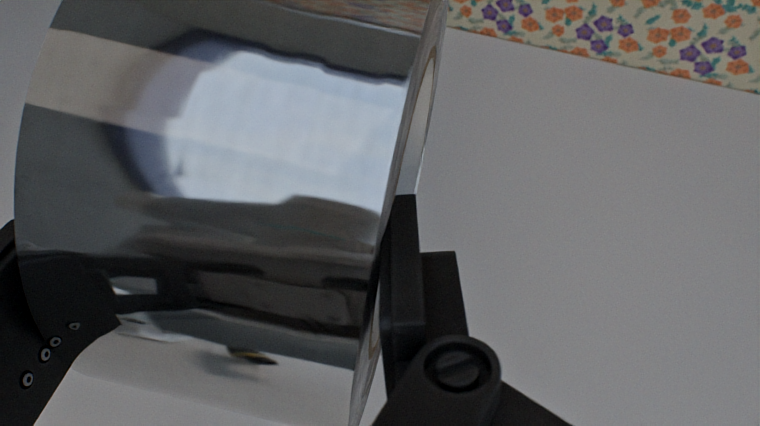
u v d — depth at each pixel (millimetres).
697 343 422
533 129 545
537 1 566
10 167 560
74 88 95
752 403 396
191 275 96
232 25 97
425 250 479
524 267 465
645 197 494
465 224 491
